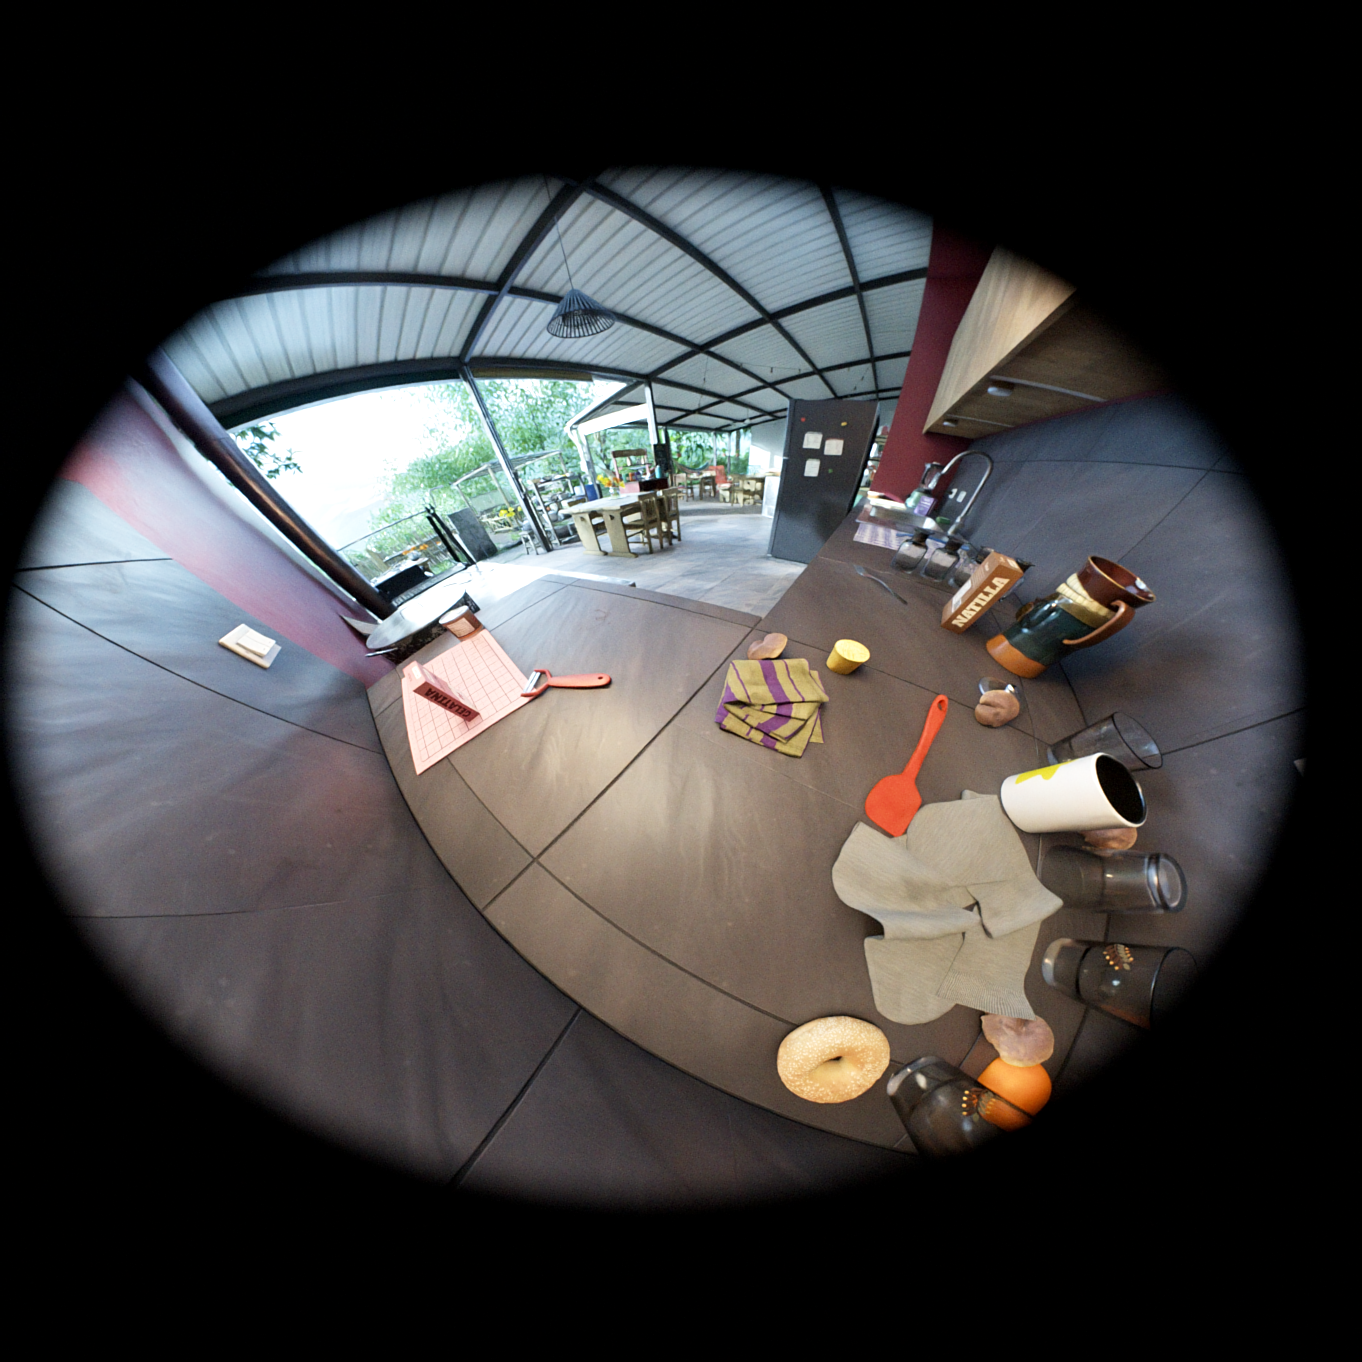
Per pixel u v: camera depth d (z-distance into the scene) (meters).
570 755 0.262
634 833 0.202
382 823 0.177
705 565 2.422
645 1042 0.078
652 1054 0.070
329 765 0.180
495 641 0.427
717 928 0.141
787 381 2.731
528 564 3.296
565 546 3.663
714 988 0.107
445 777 0.257
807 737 0.232
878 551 0.550
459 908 0.146
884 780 0.194
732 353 1.821
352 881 0.101
